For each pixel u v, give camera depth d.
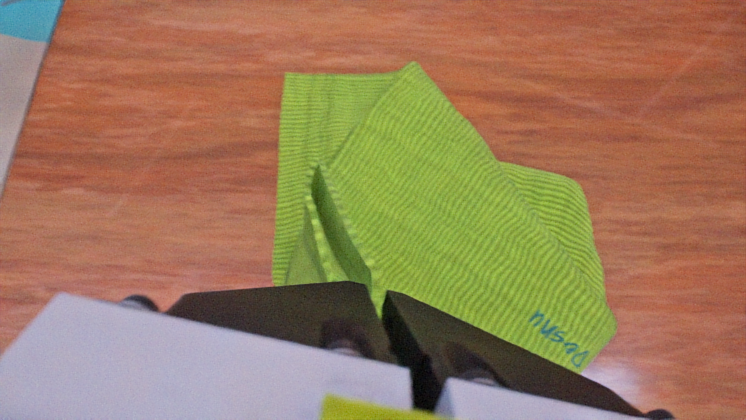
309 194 0.164
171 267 0.232
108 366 0.061
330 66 0.275
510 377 0.088
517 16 0.289
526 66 0.276
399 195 0.228
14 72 0.269
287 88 0.264
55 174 0.249
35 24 0.281
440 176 0.225
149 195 0.246
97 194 0.246
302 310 0.098
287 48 0.279
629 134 0.261
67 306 0.068
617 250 0.237
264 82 0.271
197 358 0.066
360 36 0.283
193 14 0.288
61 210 0.242
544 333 0.198
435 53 0.279
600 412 0.076
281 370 0.068
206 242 0.237
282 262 0.225
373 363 0.073
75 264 0.232
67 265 0.232
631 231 0.241
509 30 0.285
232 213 0.243
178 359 0.065
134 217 0.241
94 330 0.066
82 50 0.278
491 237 0.210
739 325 0.225
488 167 0.222
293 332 0.083
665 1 0.294
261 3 0.291
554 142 0.258
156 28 0.284
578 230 0.222
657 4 0.293
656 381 0.215
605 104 0.267
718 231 0.241
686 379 0.216
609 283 0.231
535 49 0.280
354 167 0.227
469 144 0.228
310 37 0.282
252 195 0.246
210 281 0.230
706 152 0.257
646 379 0.216
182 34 0.282
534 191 0.229
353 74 0.270
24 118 0.260
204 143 0.257
